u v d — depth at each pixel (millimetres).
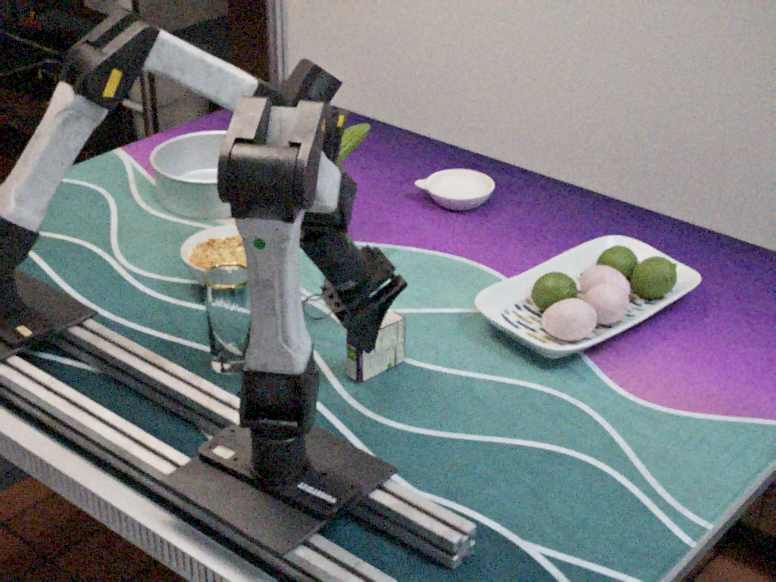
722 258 2027
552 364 1750
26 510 2604
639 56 2077
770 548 2495
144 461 1485
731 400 1678
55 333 1724
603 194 2357
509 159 2340
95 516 1525
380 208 2173
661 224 2131
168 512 1468
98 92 1650
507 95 2286
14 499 2634
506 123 2312
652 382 1714
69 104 1654
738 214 2069
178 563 1436
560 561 1401
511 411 1650
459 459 1560
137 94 3520
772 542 2486
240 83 1777
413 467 1545
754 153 2008
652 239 2083
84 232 2081
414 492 1440
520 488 1512
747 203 2051
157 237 2069
